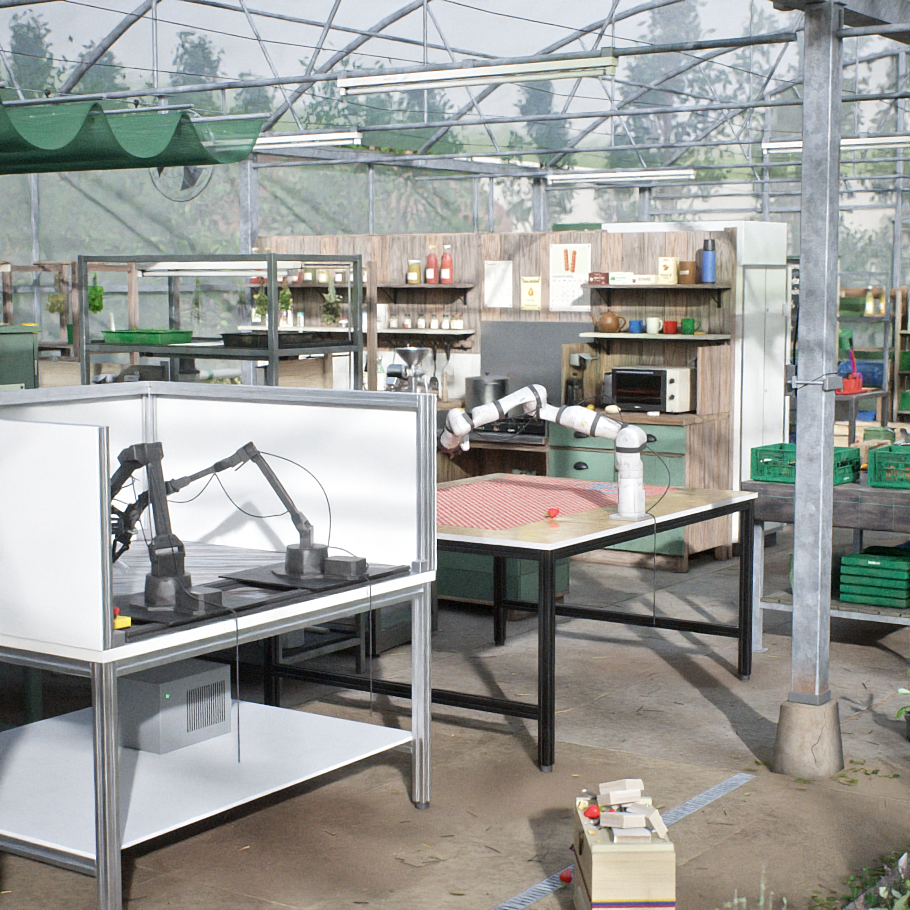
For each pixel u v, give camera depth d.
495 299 11.162
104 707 4.317
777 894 4.756
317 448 5.698
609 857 4.238
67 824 4.627
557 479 7.681
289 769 5.142
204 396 5.964
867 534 11.408
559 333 10.911
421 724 5.485
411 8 11.410
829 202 5.680
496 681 7.270
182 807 4.774
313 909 4.649
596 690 7.109
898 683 7.226
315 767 5.163
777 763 5.913
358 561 5.102
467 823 5.380
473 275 11.246
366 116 21.930
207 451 5.979
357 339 7.264
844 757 6.101
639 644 7.999
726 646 7.956
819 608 5.822
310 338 7.184
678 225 10.546
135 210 16.668
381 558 5.587
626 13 12.733
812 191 5.700
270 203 28.787
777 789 5.731
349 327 7.259
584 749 6.221
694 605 8.948
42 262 10.548
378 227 29.047
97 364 8.135
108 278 16.506
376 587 5.213
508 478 7.721
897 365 15.479
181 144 6.778
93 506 4.250
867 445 8.379
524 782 5.810
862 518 7.436
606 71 6.133
